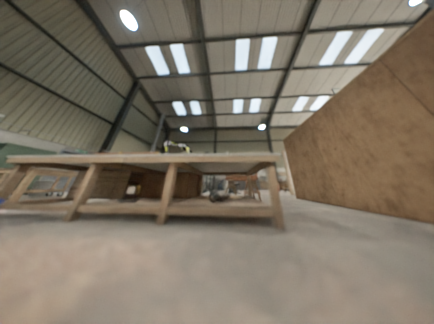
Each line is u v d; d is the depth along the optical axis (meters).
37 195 2.992
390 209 1.211
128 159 1.070
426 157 0.988
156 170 2.076
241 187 8.598
